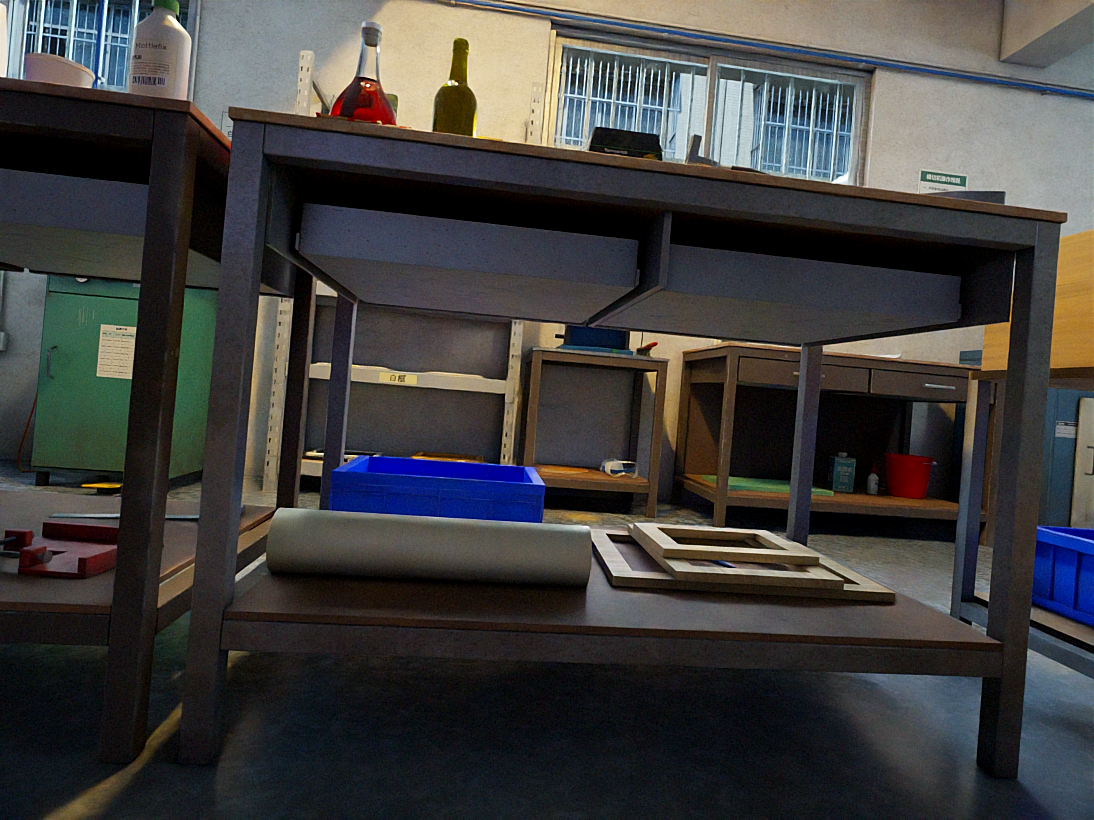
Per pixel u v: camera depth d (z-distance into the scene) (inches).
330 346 134.09
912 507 118.94
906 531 130.02
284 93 132.89
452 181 37.19
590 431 140.42
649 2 141.64
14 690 40.89
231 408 34.94
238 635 35.02
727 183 38.09
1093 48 154.09
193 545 47.09
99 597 35.36
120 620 34.33
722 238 51.10
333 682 45.51
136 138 34.43
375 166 35.81
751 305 45.87
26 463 123.87
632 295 46.09
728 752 40.59
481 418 137.71
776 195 38.44
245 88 132.01
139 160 43.58
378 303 63.20
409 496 50.75
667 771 37.93
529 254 41.89
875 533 124.68
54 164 46.13
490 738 39.91
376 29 47.95
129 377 104.45
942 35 149.62
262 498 108.99
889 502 120.58
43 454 103.03
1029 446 40.39
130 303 104.45
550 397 139.40
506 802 33.83
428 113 136.24
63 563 39.56
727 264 43.42
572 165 37.03
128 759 34.39
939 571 96.45
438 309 64.03
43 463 103.03
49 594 35.19
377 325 135.17
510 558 42.55
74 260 51.40
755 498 115.39
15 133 40.23
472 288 48.74
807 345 67.45
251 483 122.50
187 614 55.68
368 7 134.76
